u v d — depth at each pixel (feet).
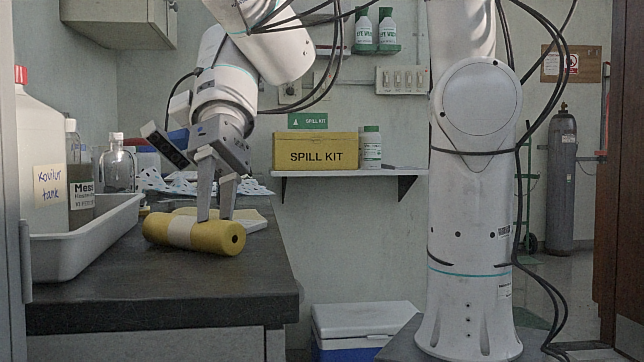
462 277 2.452
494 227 2.427
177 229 2.141
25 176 1.771
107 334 1.522
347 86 7.654
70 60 5.407
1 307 1.134
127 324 1.524
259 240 2.399
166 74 7.315
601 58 16.015
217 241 2.009
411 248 7.959
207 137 2.311
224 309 1.557
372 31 7.643
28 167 1.784
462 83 2.346
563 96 15.944
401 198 7.705
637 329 7.943
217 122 2.343
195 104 2.465
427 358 2.477
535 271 13.742
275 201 7.640
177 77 7.337
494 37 2.681
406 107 7.790
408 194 7.891
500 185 2.423
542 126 15.927
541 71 15.747
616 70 8.549
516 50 15.646
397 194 7.869
